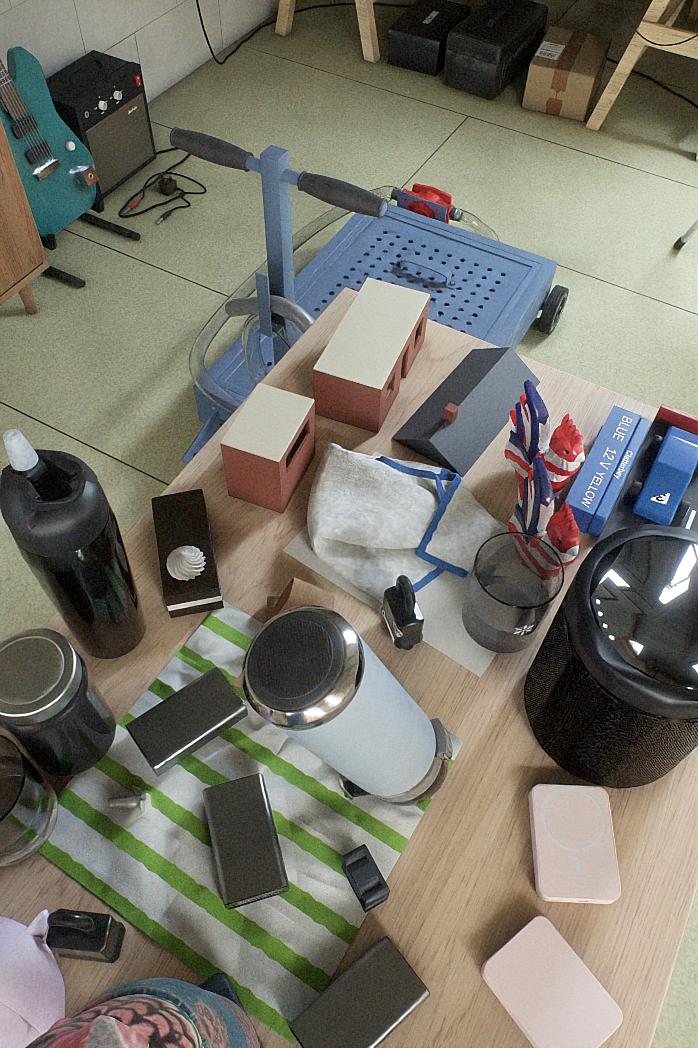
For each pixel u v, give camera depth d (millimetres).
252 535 842
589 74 2639
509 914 643
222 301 2164
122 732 716
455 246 2043
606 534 848
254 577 813
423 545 821
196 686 720
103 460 1840
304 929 631
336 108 2749
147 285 2191
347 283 1946
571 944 632
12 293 1965
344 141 2632
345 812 683
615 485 853
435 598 806
